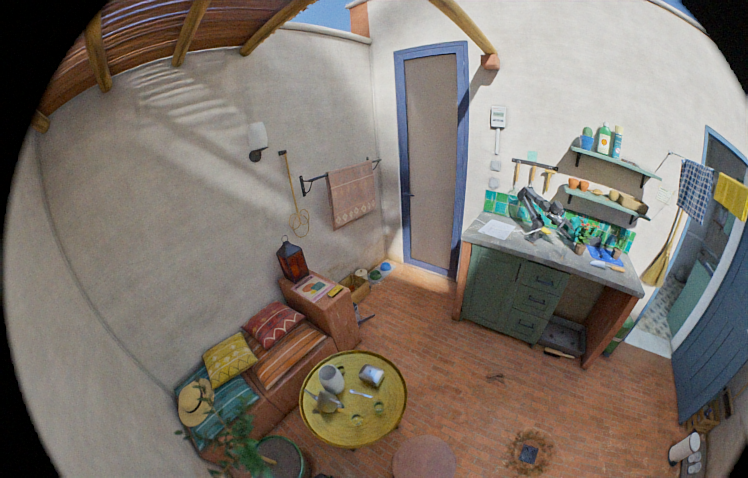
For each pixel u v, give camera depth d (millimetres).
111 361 513
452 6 530
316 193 1771
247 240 1392
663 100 510
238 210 1269
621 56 555
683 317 1195
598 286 1531
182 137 792
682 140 541
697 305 938
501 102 1324
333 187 1684
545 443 1042
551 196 1483
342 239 2203
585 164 1194
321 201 1843
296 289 1582
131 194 645
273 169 1382
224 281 1315
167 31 267
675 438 536
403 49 1436
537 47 911
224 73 803
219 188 1110
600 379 1301
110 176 496
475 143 1628
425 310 2185
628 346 1458
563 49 810
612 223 1247
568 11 570
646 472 505
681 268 1928
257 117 1128
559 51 838
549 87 1053
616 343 1362
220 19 420
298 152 1495
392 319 2114
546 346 1670
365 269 2670
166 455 487
